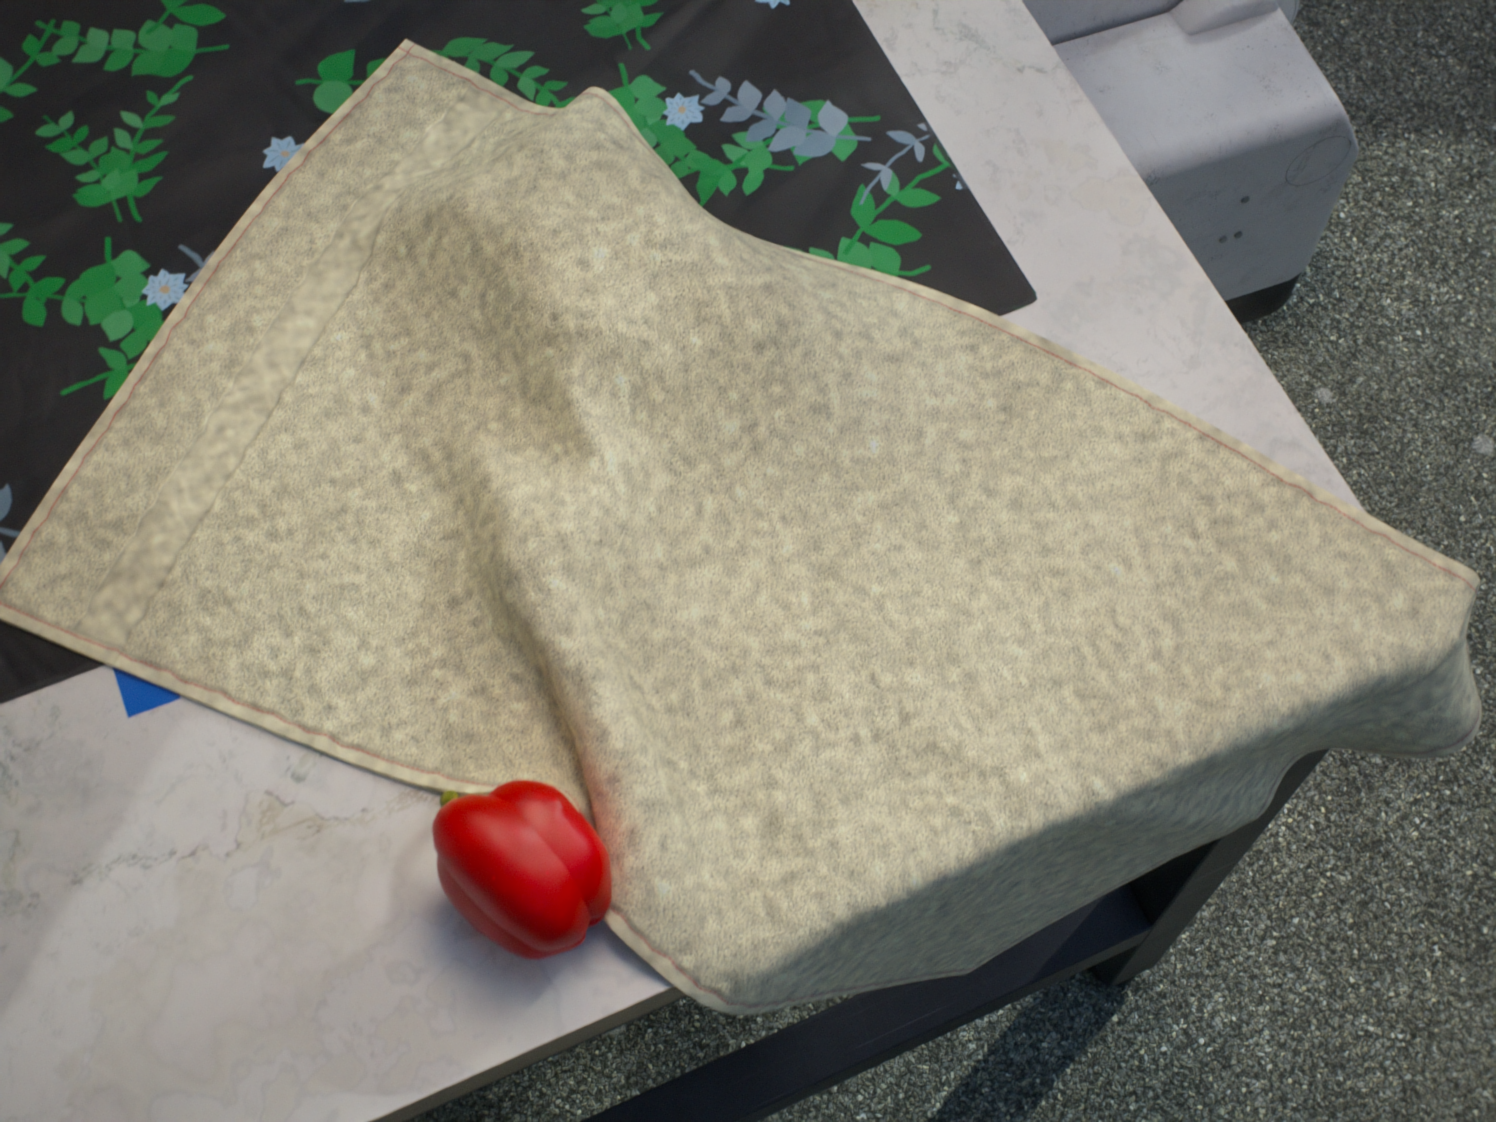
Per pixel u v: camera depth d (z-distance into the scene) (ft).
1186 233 5.788
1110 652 3.369
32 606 3.362
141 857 3.177
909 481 3.505
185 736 3.275
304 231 3.735
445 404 3.537
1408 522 6.317
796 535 3.452
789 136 3.880
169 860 3.176
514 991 3.090
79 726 3.279
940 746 3.271
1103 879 3.861
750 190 3.817
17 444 3.522
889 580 3.423
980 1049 5.510
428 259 3.611
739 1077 4.738
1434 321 6.679
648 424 3.429
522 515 3.288
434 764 3.247
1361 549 3.471
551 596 3.219
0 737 3.267
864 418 3.511
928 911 3.341
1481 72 7.190
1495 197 6.928
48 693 3.305
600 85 3.929
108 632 3.342
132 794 3.226
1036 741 3.288
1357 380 6.563
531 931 2.961
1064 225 3.798
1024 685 3.337
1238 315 6.417
